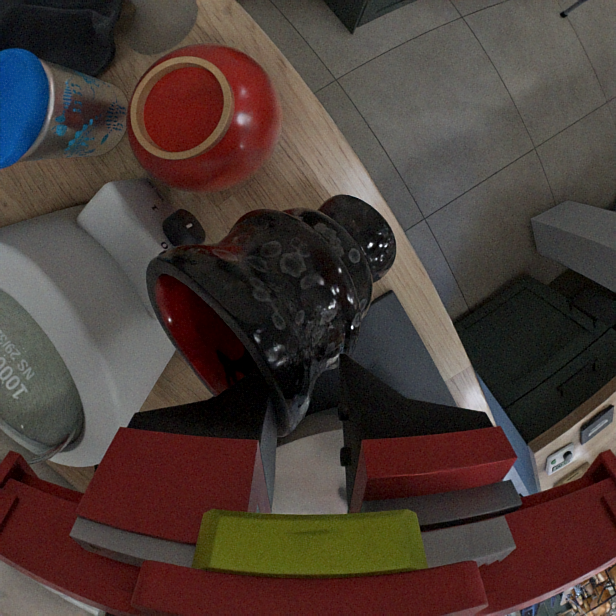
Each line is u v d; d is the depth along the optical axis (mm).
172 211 247
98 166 249
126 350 185
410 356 317
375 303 295
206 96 173
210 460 65
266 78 188
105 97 189
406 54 907
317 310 114
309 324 111
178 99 173
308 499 262
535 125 976
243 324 88
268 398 93
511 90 928
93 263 180
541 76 886
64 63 199
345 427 104
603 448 644
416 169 1077
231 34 208
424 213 1140
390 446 69
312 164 255
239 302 90
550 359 807
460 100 965
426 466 62
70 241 174
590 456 651
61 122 150
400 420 79
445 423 77
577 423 582
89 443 180
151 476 60
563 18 745
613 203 1073
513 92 931
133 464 62
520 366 882
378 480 62
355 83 959
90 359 156
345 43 899
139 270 204
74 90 150
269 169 256
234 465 65
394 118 1006
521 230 1153
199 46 167
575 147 992
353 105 992
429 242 1183
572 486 62
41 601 205
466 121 996
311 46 905
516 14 782
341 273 117
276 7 841
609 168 1008
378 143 1044
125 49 206
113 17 165
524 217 1130
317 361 119
